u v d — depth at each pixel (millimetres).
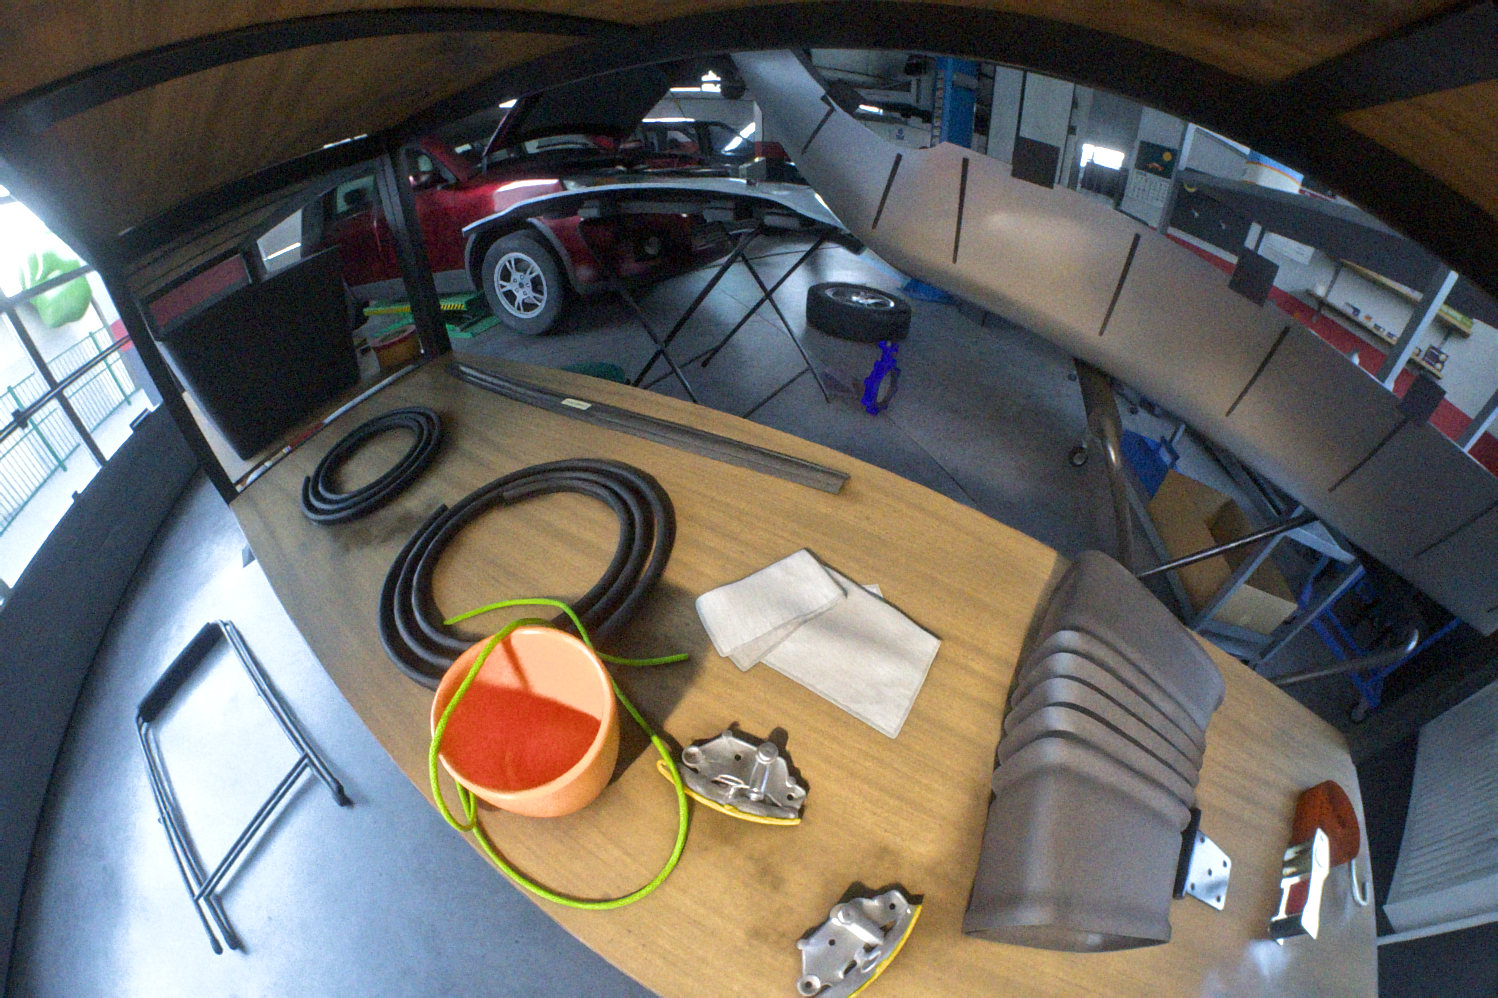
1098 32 112
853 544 496
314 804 974
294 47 135
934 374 2272
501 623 453
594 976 756
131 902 667
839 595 437
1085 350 380
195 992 564
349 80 249
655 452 615
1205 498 1088
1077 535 1453
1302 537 561
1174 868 166
